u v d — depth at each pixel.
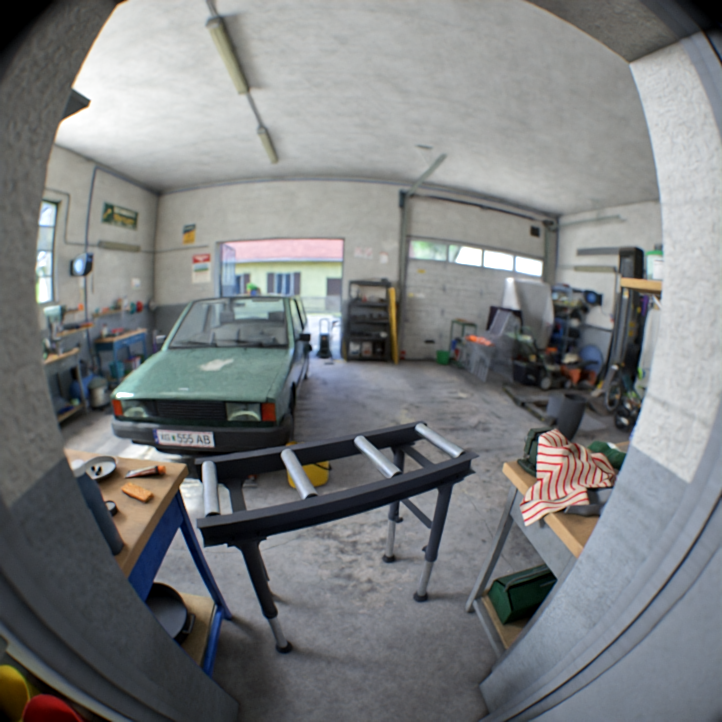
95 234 3.184
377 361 6.377
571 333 5.754
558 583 0.668
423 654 0.999
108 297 3.882
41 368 0.263
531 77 1.669
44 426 0.266
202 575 0.967
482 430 3.367
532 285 6.092
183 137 2.884
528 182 4.512
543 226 6.170
